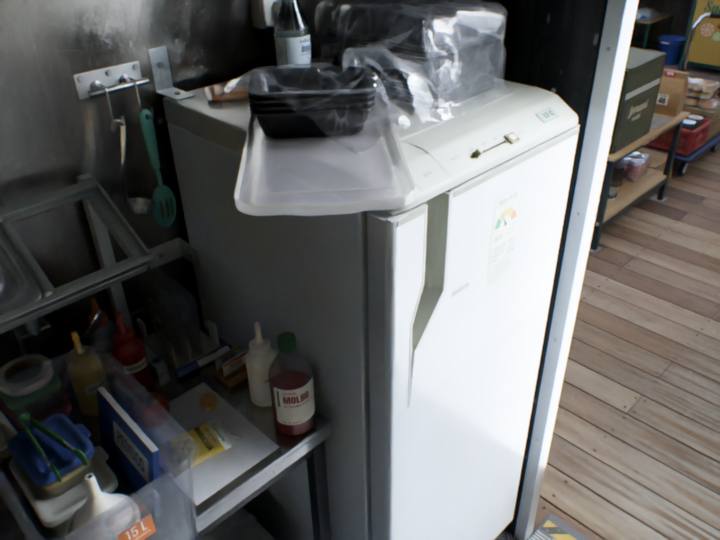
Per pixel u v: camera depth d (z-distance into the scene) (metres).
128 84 1.222
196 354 1.404
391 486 1.247
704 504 2.111
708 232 3.629
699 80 4.350
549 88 1.339
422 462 1.303
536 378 1.691
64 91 1.185
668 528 2.038
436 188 0.982
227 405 1.277
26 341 1.266
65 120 1.206
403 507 1.318
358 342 1.115
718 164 4.421
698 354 2.745
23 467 0.984
